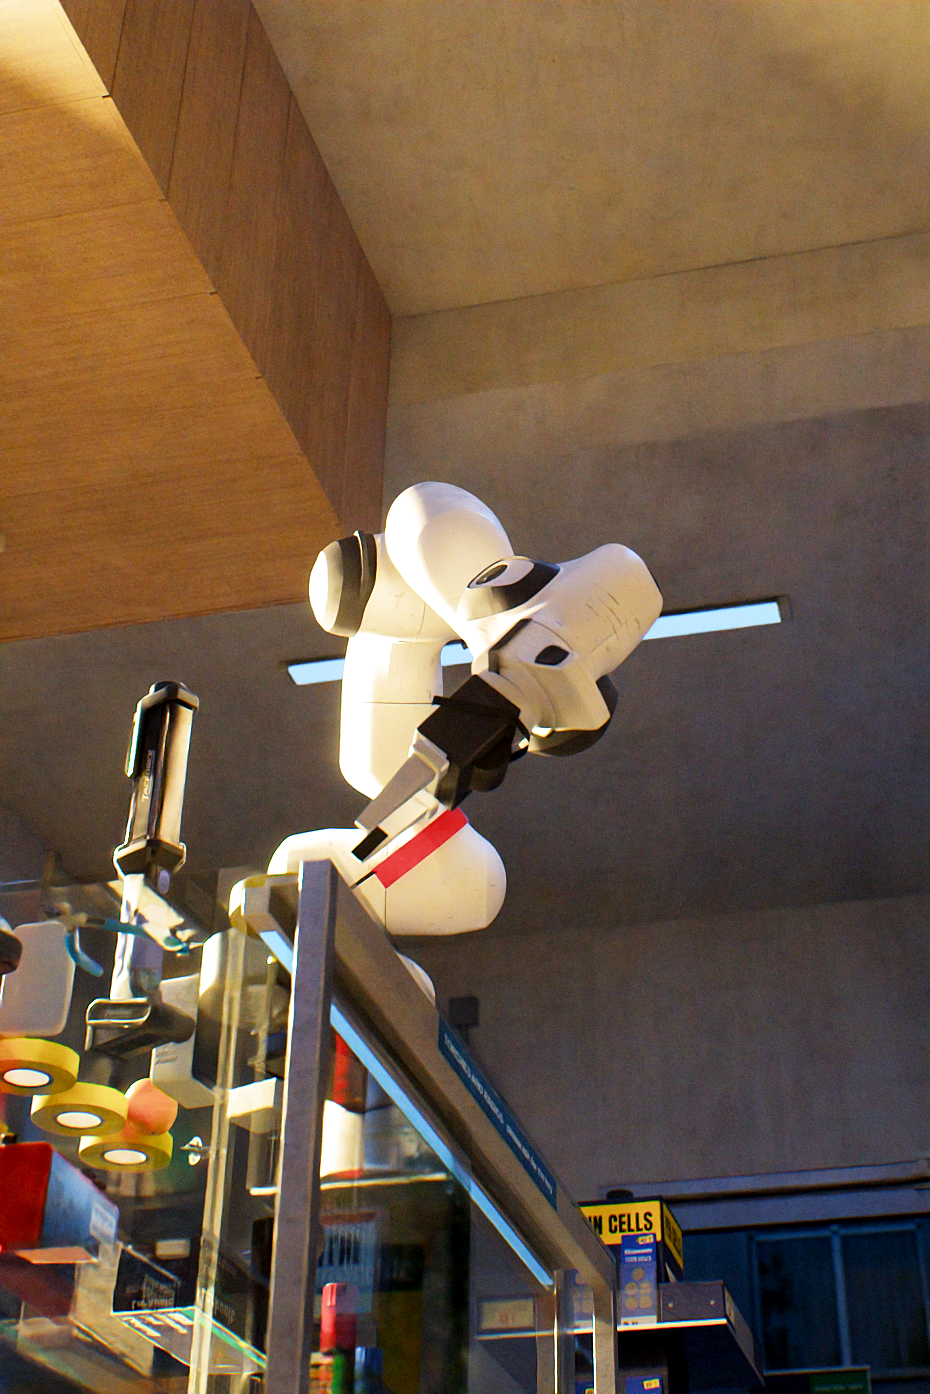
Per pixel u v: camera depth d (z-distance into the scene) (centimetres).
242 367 314.0
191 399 320.0
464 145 365.4
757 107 358.3
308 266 348.6
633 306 388.2
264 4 340.5
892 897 598.7
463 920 223.2
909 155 367.3
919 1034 572.7
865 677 504.9
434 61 350.2
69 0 261.1
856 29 344.6
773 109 358.7
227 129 316.6
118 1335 163.7
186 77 301.3
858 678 505.3
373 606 216.6
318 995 140.7
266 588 360.8
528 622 173.4
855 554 463.9
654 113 359.5
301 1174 133.3
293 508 342.3
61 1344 157.3
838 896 599.0
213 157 307.9
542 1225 209.2
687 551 463.1
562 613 174.2
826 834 569.0
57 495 339.5
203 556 353.2
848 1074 570.7
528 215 379.2
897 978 583.8
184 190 292.9
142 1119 192.3
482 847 225.3
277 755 535.0
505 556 202.7
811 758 536.1
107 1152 196.8
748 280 385.3
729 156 367.5
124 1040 175.8
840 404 386.8
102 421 324.3
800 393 384.3
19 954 163.8
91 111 273.0
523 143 365.1
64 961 177.3
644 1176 567.1
